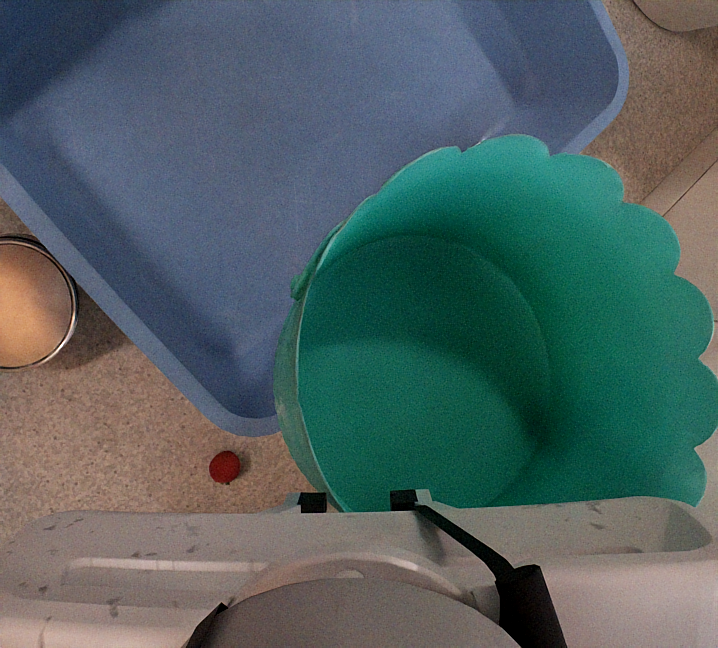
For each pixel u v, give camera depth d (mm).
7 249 338
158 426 448
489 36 501
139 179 407
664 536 154
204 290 441
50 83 369
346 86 457
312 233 468
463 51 493
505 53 511
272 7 421
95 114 386
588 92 482
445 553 155
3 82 356
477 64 501
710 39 627
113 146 395
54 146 378
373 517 181
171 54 399
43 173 374
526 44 508
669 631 118
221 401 378
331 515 183
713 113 647
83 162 388
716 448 351
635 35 577
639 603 118
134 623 120
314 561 125
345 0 443
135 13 383
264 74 429
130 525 174
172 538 165
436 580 125
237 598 126
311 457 213
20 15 322
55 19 359
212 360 442
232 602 128
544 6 466
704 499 330
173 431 454
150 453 449
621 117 586
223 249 441
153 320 371
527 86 525
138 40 388
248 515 184
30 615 120
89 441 427
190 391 363
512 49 513
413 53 475
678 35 603
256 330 463
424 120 490
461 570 150
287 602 94
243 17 414
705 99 638
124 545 159
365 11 451
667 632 118
